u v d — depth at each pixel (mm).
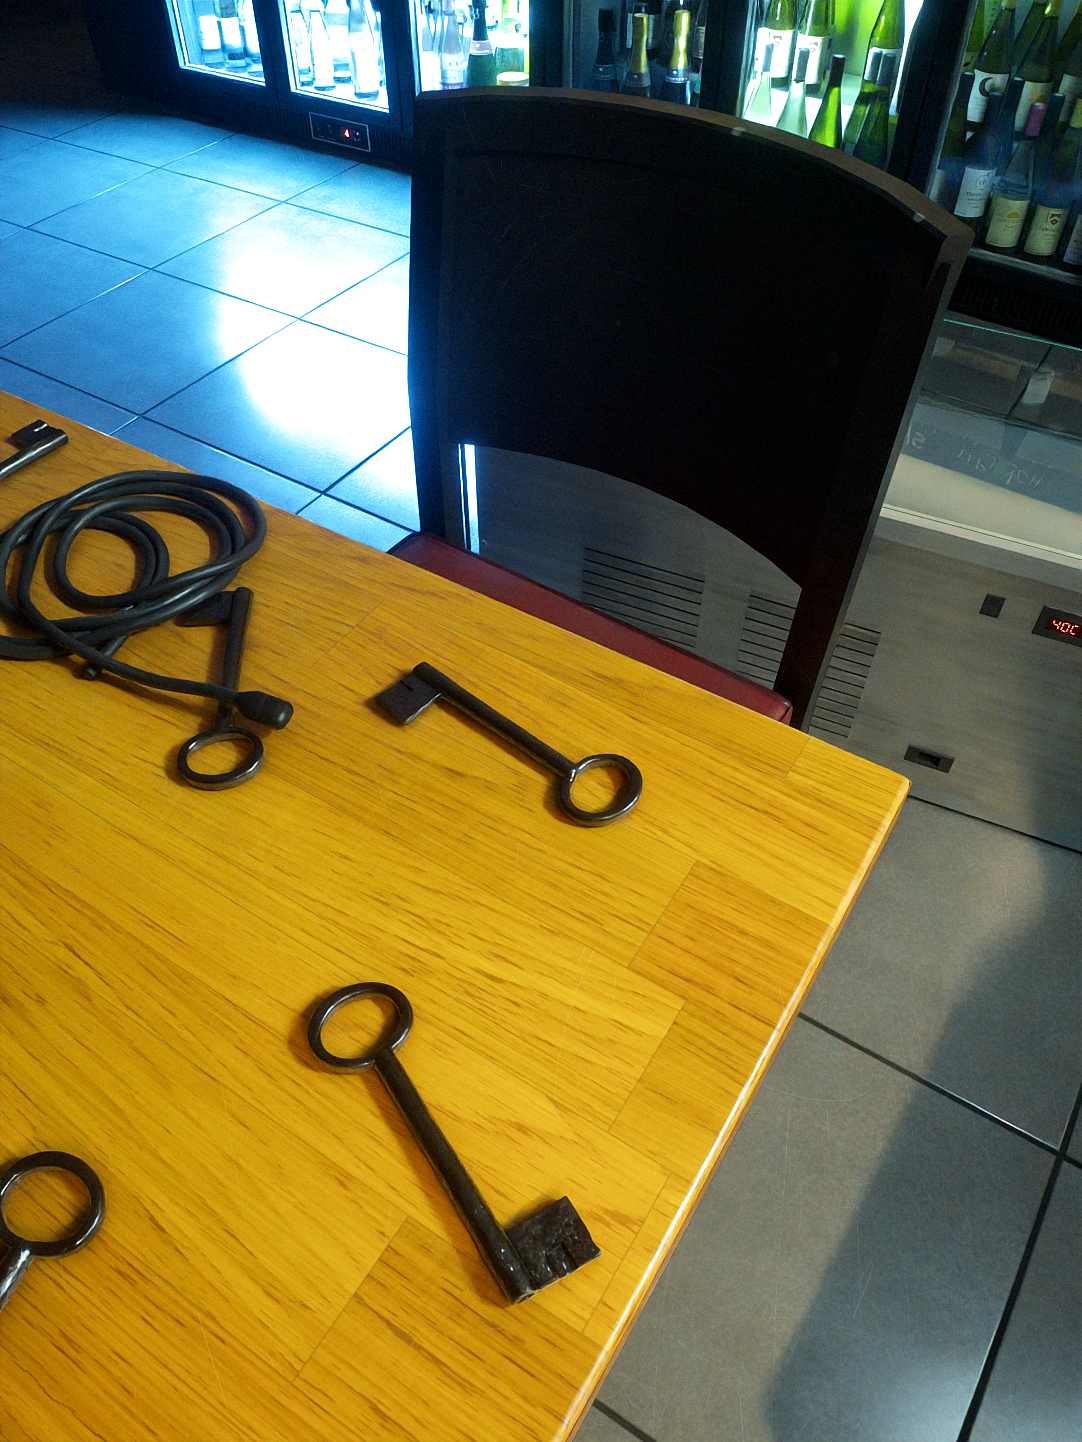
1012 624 1159
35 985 407
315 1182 358
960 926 1281
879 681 1296
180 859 447
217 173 2869
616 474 965
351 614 548
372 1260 341
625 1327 330
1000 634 1175
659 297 853
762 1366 967
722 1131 369
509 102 800
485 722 489
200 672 521
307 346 2219
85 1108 374
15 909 430
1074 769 1259
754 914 428
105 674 520
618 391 918
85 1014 399
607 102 780
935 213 663
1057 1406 939
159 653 530
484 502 1372
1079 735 1222
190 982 408
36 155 2990
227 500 614
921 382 729
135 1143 366
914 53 2007
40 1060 386
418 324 930
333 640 535
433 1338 325
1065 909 1296
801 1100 1138
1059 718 1218
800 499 835
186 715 502
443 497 1037
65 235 2613
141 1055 388
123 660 527
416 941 420
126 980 409
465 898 433
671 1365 968
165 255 2524
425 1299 333
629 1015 399
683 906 431
